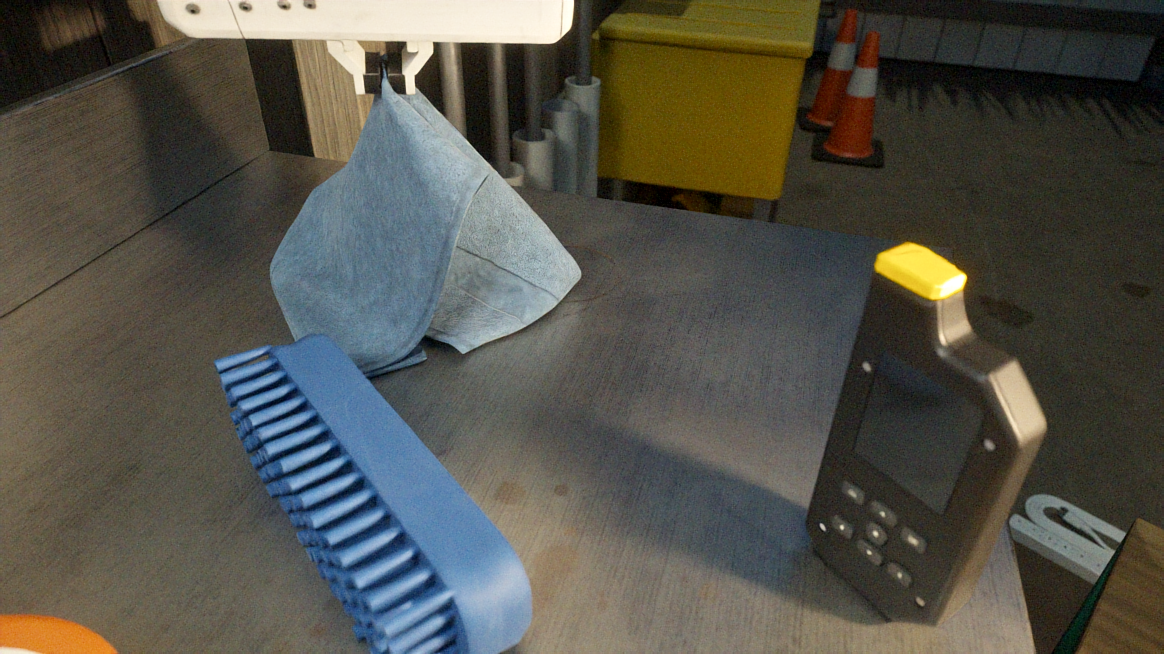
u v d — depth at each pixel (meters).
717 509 0.397
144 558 0.366
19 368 0.478
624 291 0.563
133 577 0.357
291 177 0.709
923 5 3.867
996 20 3.816
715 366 0.493
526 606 0.311
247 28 0.386
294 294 0.525
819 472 0.352
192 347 0.499
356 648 0.330
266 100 1.010
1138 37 3.745
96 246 0.583
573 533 0.382
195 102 0.654
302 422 0.368
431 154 0.436
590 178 1.531
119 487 0.401
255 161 0.737
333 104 0.835
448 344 0.507
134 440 0.429
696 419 0.452
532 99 1.182
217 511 0.390
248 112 0.719
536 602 0.350
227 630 0.336
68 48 0.725
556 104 1.364
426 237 0.457
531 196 0.687
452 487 0.331
